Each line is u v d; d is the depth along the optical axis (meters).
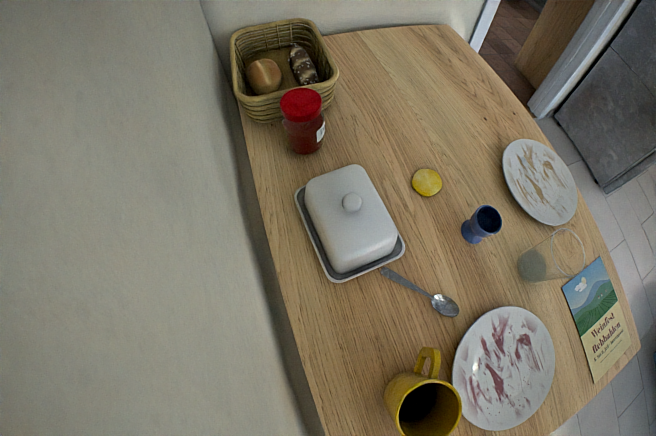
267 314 0.392
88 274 0.081
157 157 0.171
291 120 0.414
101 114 0.109
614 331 0.330
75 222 0.080
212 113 0.403
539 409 0.302
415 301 0.392
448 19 0.713
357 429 0.321
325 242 0.389
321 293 0.403
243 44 0.582
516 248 0.415
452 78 0.581
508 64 1.706
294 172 0.485
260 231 0.599
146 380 0.090
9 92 0.052
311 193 0.394
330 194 0.390
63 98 0.081
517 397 0.310
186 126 0.254
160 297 0.128
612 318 0.341
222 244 0.278
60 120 0.078
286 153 0.502
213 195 0.297
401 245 0.413
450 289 0.396
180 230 0.182
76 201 0.083
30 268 0.054
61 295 0.064
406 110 0.538
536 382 0.313
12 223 0.051
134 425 0.071
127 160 0.130
